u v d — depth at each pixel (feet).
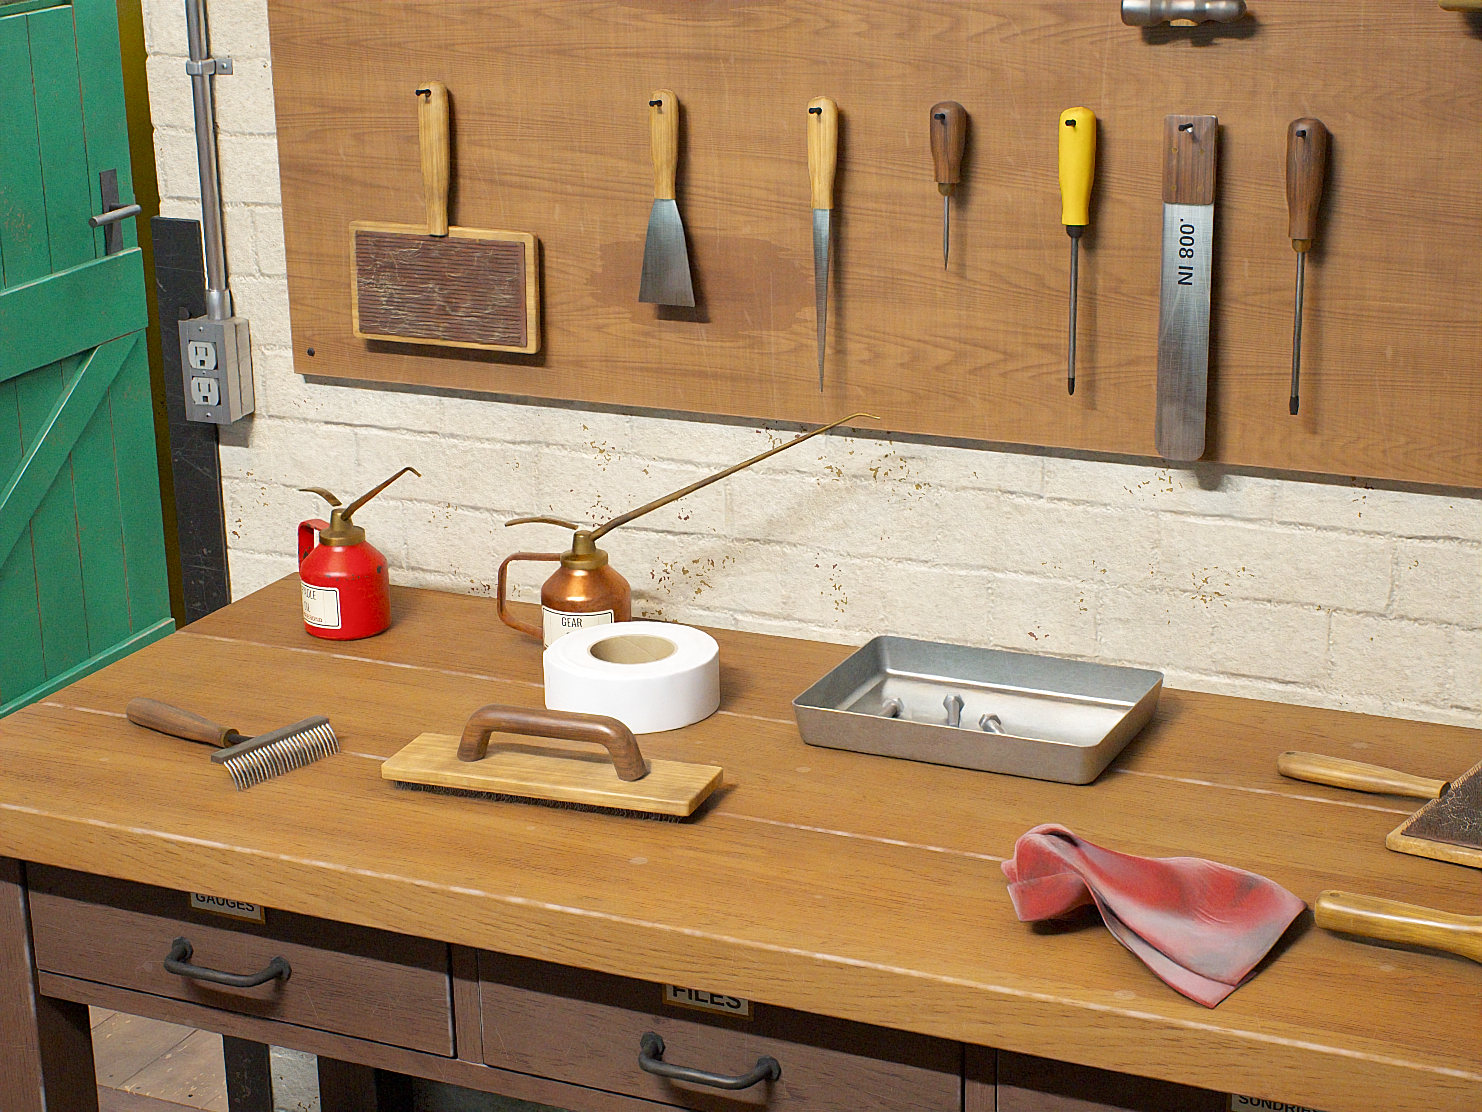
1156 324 8.084
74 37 14.025
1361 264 7.776
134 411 14.801
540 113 8.768
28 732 8.313
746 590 9.009
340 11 8.981
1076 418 8.273
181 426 9.794
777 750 8.028
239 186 9.427
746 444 8.859
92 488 14.518
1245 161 7.837
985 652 8.422
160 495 16.306
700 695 8.243
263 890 7.452
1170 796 7.632
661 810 7.500
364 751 8.100
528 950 7.123
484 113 8.856
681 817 7.554
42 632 14.238
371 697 8.529
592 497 9.164
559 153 8.779
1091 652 8.541
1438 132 7.583
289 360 9.538
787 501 8.853
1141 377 8.149
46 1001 8.185
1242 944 6.700
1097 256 8.104
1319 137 7.630
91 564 14.572
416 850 7.404
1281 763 7.714
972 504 8.576
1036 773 7.744
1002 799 7.640
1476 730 8.044
